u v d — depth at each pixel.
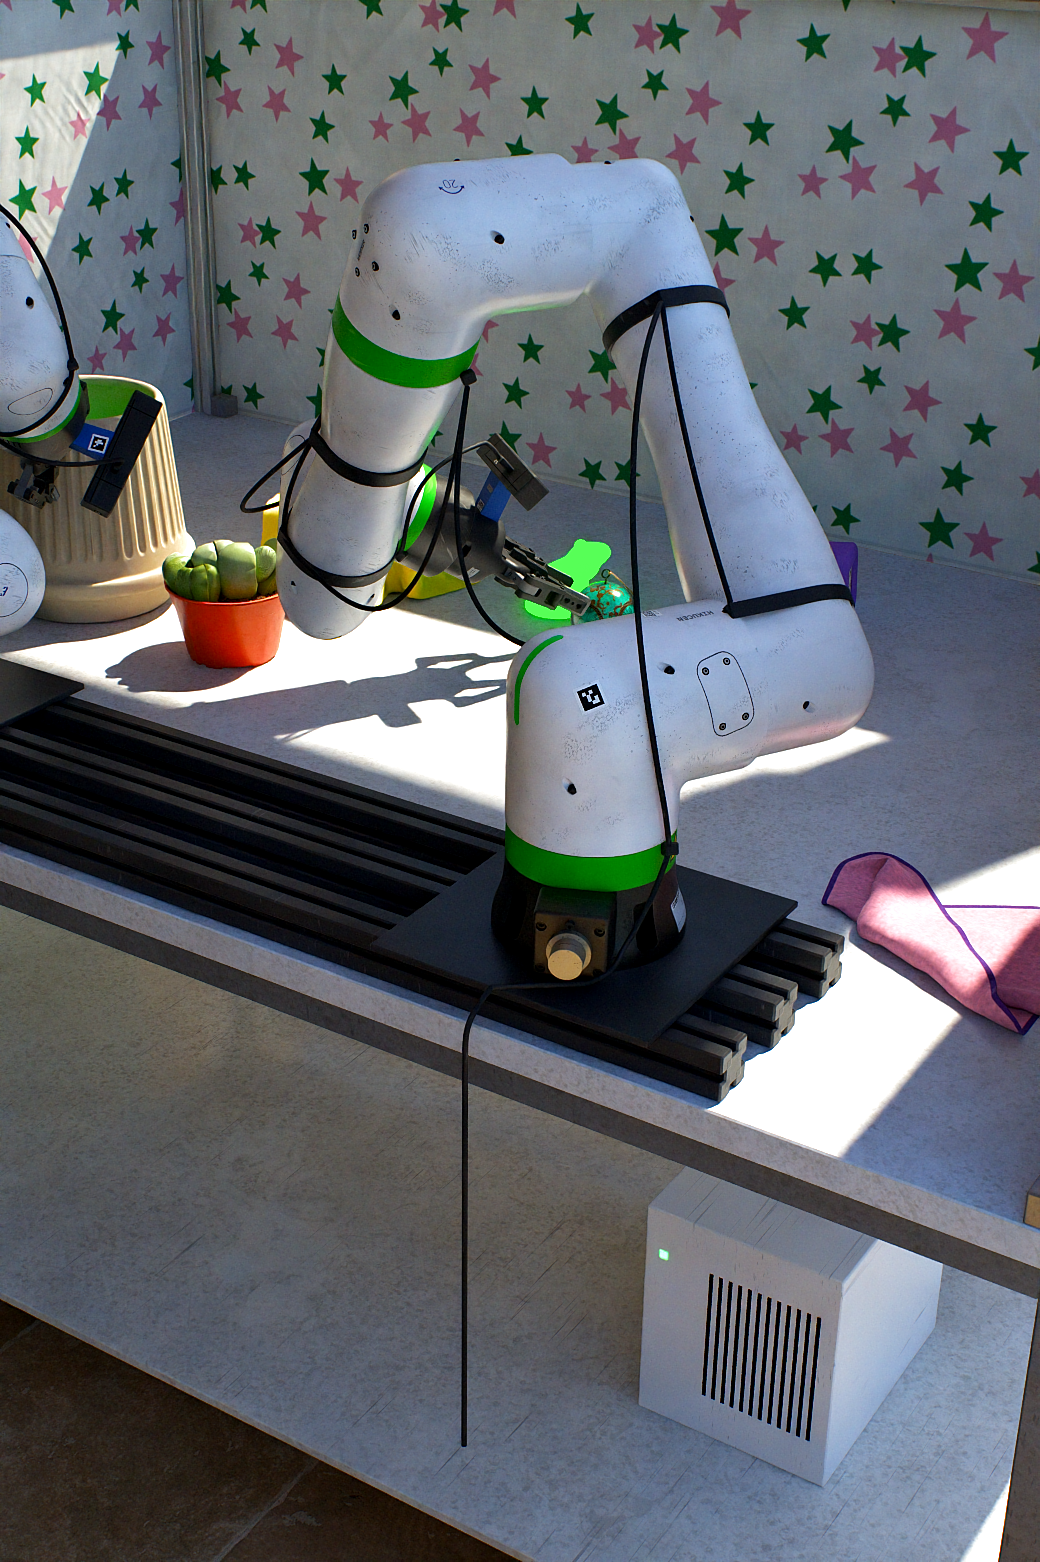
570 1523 1.976
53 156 2.759
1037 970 1.743
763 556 1.671
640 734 1.580
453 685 2.250
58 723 2.081
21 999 2.769
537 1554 1.942
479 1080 1.699
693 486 1.705
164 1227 2.355
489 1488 2.014
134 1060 2.646
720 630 1.625
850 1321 1.958
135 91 2.855
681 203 1.773
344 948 1.735
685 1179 2.044
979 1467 2.046
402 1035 1.728
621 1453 2.057
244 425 3.064
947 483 2.549
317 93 2.833
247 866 1.807
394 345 1.735
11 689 2.113
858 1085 1.598
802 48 2.448
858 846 1.939
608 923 1.592
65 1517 2.278
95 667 2.281
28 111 2.704
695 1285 2.012
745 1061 1.625
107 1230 2.349
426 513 2.140
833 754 2.111
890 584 2.529
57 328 1.933
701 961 1.666
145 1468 2.343
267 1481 2.328
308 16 2.796
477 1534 1.969
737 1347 2.011
